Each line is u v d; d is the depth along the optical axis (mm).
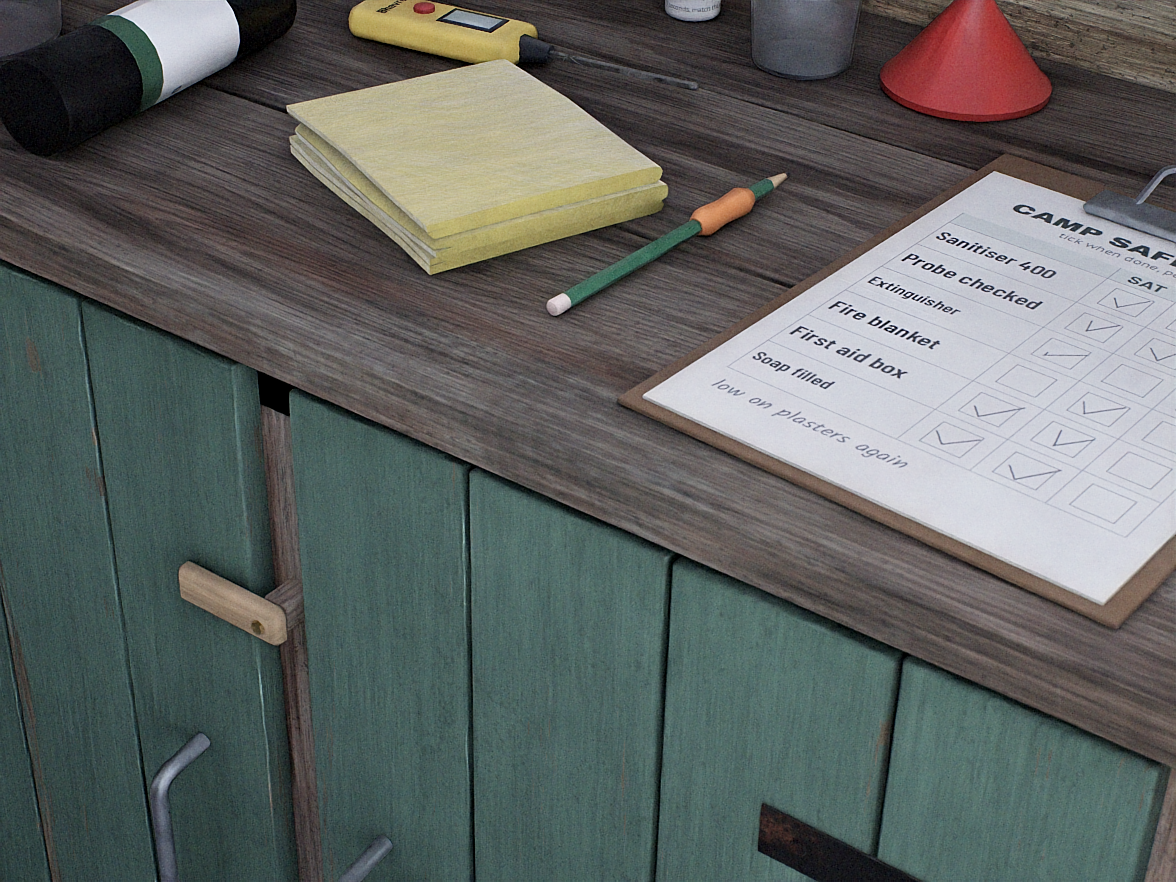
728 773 863
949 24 1079
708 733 859
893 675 782
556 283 915
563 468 807
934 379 841
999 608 720
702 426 810
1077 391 835
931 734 782
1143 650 702
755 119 1070
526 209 930
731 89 1104
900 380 840
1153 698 684
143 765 1170
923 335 871
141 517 1049
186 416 984
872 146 1044
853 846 836
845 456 791
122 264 925
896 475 780
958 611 720
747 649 822
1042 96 1087
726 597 816
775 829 858
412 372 848
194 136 1039
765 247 948
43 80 984
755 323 877
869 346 863
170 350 968
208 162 1014
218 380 956
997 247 942
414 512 912
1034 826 771
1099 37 1135
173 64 1045
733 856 885
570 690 902
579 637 882
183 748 1100
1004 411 821
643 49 1149
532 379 845
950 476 781
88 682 1159
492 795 973
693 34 1169
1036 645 705
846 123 1069
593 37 1163
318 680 1018
